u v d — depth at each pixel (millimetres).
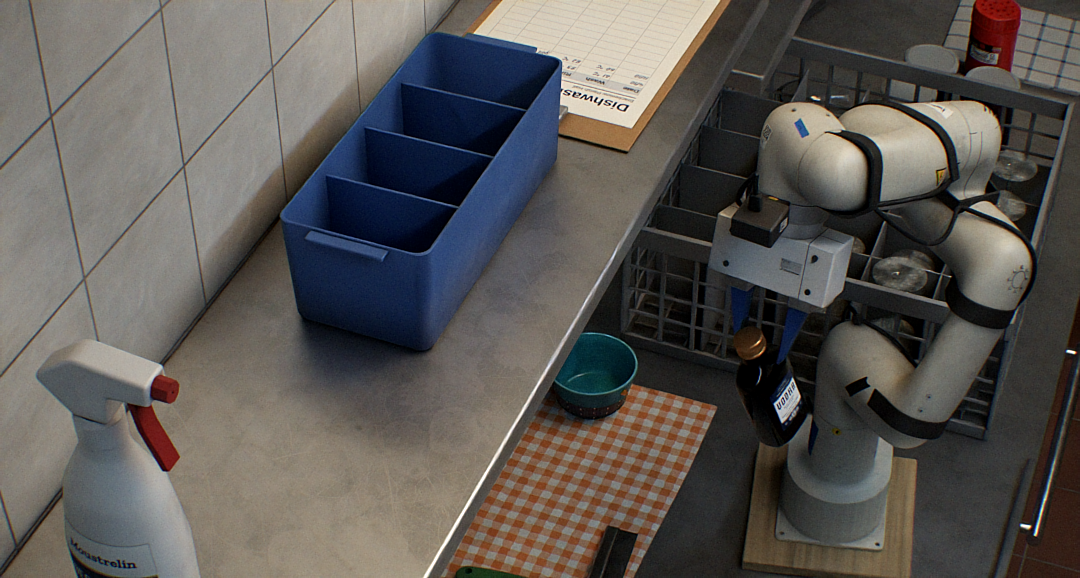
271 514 1363
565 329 1519
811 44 2571
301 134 1639
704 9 1888
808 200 1699
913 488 2166
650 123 1740
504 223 1588
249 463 1404
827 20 2986
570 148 1710
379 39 1749
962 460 2223
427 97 1614
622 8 1889
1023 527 2423
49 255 1286
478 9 1896
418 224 1507
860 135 1677
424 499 1375
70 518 1183
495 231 1570
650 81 1786
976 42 2714
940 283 2251
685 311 2426
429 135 1641
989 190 1881
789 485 2094
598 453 2240
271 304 1545
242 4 1468
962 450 2236
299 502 1373
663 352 2370
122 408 1141
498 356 1495
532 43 1839
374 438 1424
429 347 1495
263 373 1480
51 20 1211
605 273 1576
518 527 2148
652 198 1665
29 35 1190
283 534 1348
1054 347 2378
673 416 2287
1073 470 3431
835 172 1659
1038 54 2905
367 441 1422
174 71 1392
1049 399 2303
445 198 1579
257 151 1564
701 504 2175
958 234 1827
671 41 1841
